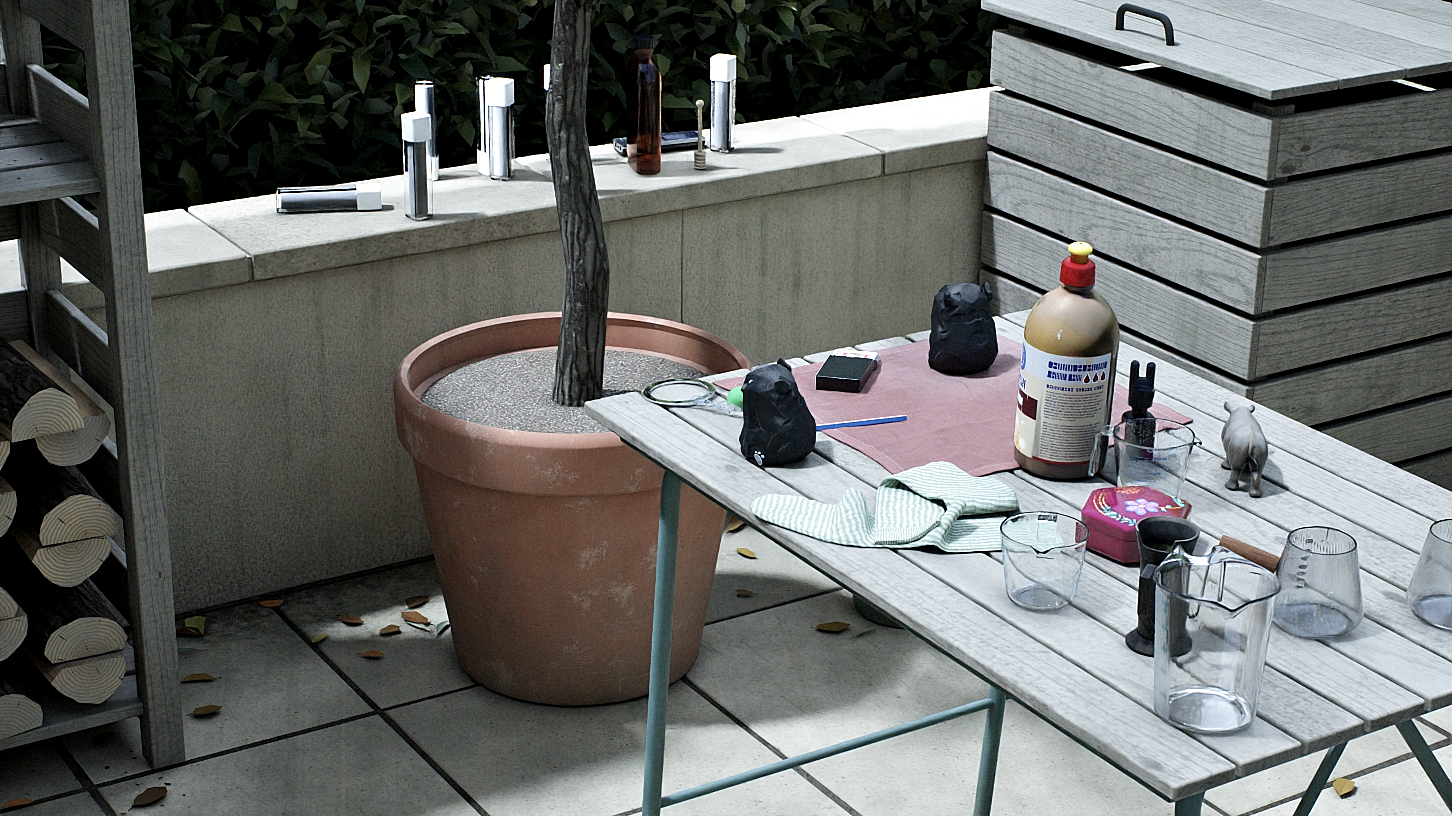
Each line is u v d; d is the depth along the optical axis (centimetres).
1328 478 237.9
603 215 381.6
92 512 311.9
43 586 324.3
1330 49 379.3
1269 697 196.5
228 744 332.6
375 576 381.2
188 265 347.4
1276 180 366.0
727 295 402.9
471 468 325.3
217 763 327.7
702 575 344.4
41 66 323.9
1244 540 224.3
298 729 336.7
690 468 237.9
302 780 323.9
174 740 325.6
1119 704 195.0
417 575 381.8
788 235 405.6
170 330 352.3
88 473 332.3
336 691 346.9
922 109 431.9
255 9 404.2
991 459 240.2
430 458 329.9
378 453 377.3
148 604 317.1
